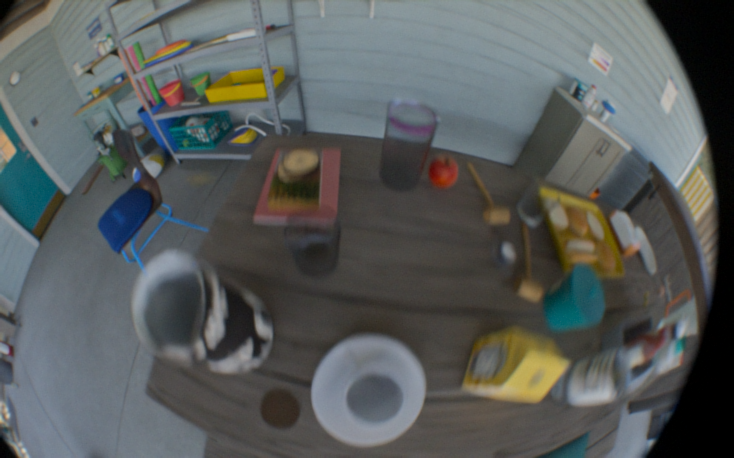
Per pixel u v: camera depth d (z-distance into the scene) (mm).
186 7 946
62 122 1424
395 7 933
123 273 1176
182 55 928
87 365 761
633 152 773
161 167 1687
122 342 907
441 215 438
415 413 227
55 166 1498
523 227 399
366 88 1479
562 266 339
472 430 211
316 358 300
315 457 213
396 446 216
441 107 1461
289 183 458
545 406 197
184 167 1767
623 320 222
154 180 916
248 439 225
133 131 1832
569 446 206
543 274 343
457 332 307
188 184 1629
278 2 1005
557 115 968
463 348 291
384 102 1544
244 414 248
